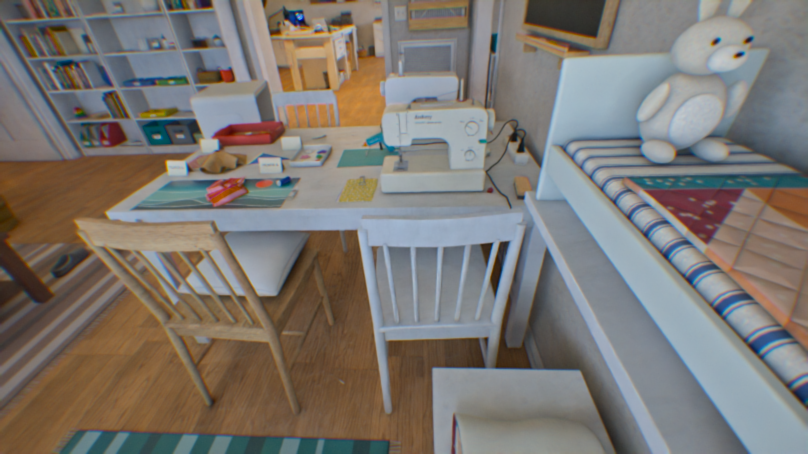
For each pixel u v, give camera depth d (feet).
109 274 6.750
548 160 1.738
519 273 4.231
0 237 5.451
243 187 4.138
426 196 3.724
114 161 12.201
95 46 10.609
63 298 6.230
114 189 10.177
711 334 0.756
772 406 0.624
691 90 1.267
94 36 10.466
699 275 0.853
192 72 11.031
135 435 4.112
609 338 1.123
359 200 3.720
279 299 3.835
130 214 3.794
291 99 6.682
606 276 1.368
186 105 12.439
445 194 3.740
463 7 10.209
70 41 10.965
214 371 4.812
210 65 11.605
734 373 0.700
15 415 4.419
